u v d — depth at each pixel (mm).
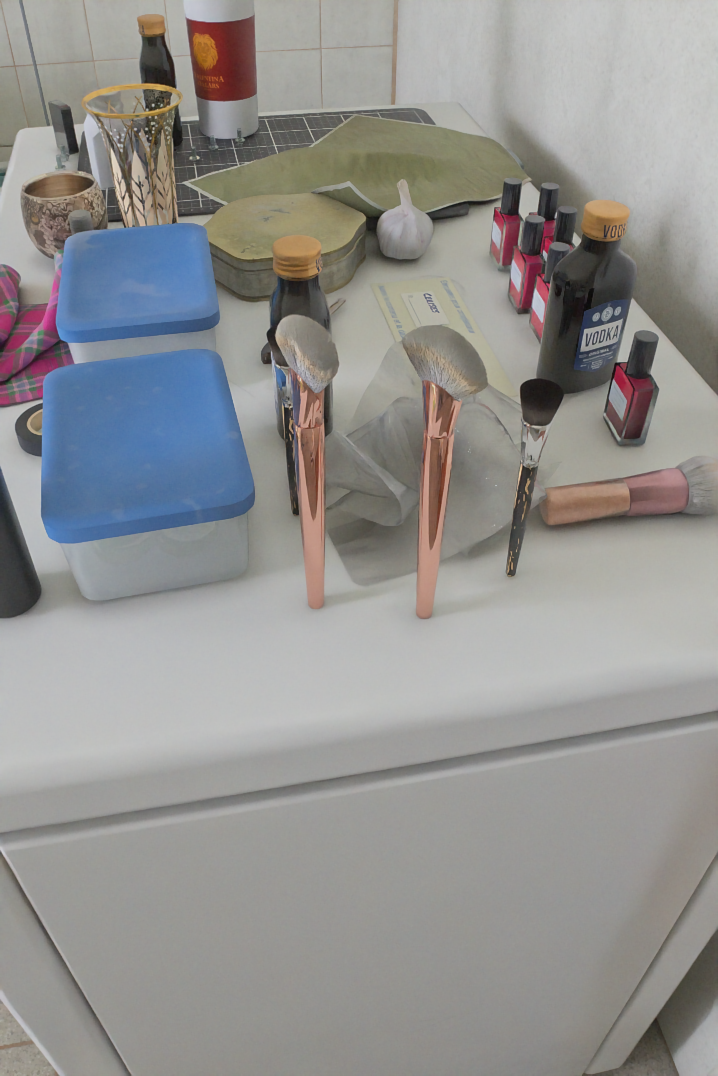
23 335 733
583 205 1062
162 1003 656
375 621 514
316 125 1129
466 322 766
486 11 1288
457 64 1451
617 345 673
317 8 1737
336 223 819
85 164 1027
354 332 754
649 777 564
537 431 458
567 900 674
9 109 1748
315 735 464
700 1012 1022
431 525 462
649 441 644
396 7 1764
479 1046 888
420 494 454
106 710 467
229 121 1070
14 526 483
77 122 1791
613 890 679
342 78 1836
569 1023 896
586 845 614
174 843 504
